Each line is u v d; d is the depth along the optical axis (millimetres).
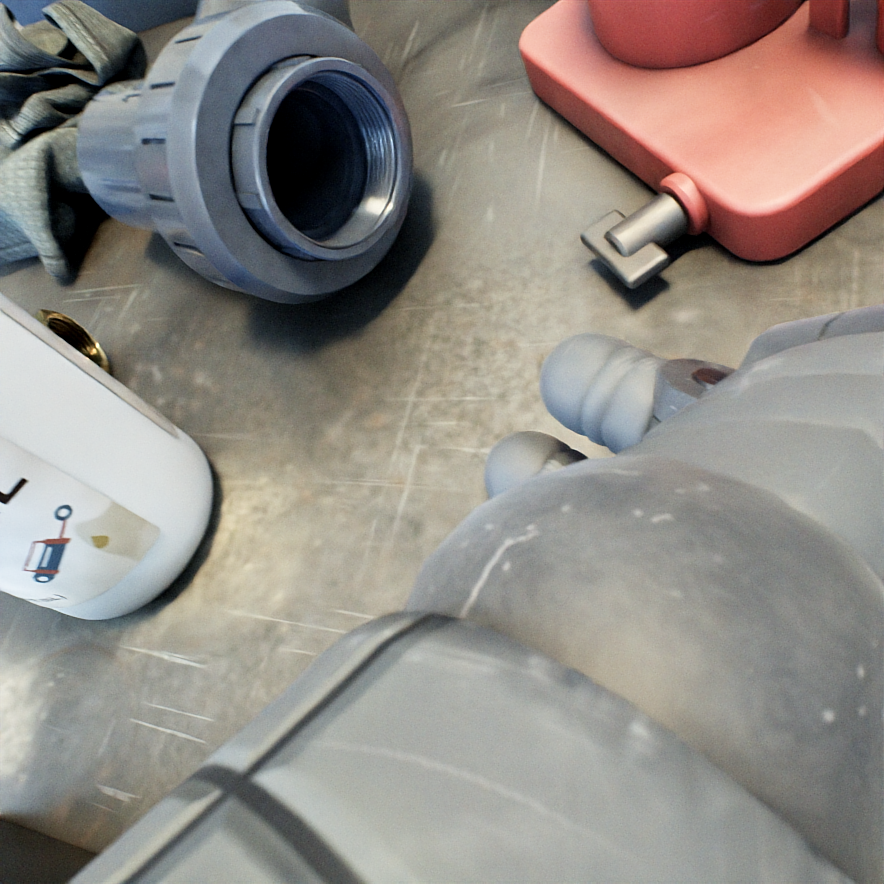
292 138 253
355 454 230
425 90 304
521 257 240
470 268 247
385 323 251
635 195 232
